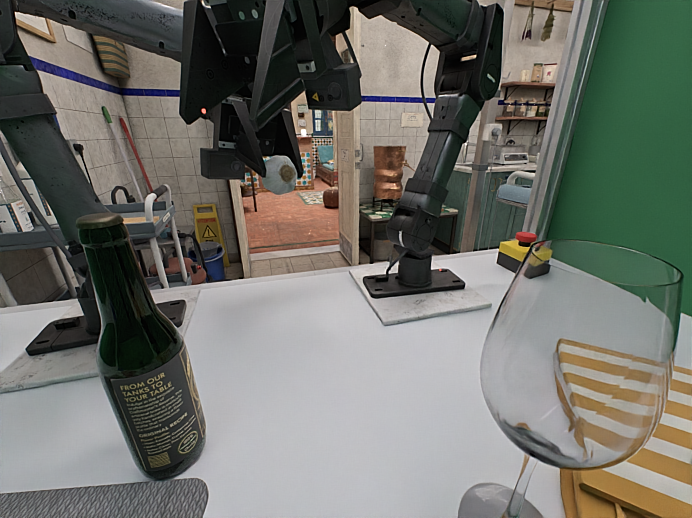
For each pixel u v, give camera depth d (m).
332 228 4.043
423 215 0.498
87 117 1.736
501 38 0.460
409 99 2.888
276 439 0.301
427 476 0.268
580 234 0.659
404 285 0.558
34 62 1.346
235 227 2.839
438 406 0.336
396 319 0.479
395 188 2.702
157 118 2.375
